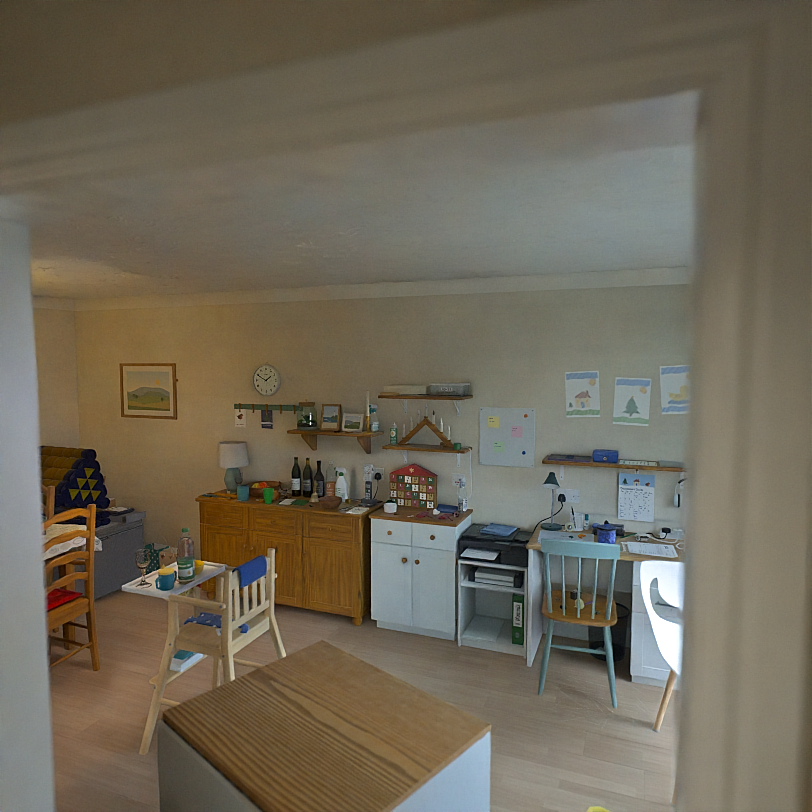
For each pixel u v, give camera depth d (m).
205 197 0.724
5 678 0.858
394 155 0.578
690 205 2.104
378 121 0.521
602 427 3.746
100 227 2.438
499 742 2.811
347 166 0.610
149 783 2.538
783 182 0.407
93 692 3.238
